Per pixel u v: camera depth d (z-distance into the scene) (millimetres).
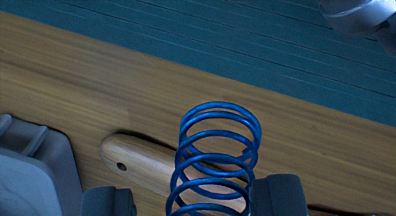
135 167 452
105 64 431
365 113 382
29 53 448
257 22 372
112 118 457
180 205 253
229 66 395
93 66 436
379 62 361
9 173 520
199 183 239
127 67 427
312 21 360
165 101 432
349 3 308
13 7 425
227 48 388
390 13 308
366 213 429
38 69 454
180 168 246
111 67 431
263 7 366
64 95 460
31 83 464
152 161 446
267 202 224
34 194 524
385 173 406
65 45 434
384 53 356
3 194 538
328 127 401
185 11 384
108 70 433
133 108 445
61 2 409
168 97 429
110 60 428
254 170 440
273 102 404
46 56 445
